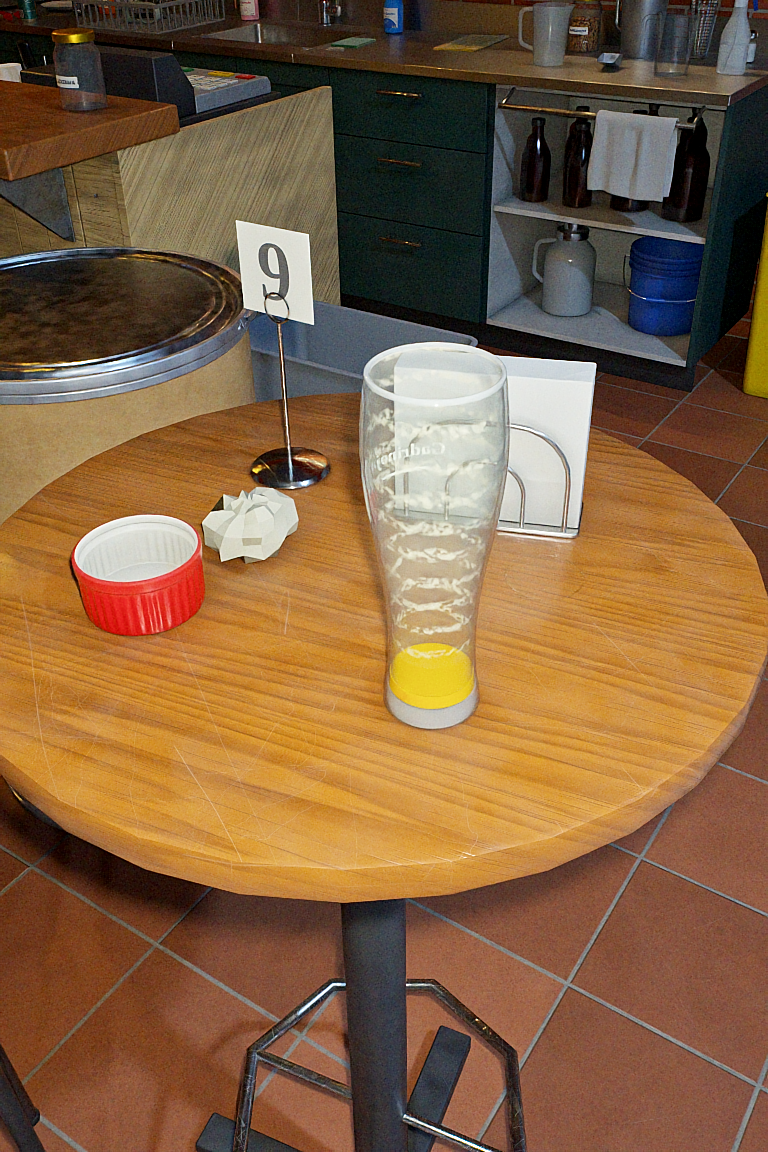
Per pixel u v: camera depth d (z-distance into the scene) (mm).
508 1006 1665
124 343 1552
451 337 2298
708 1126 1510
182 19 4033
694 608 756
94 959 1749
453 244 3609
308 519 864
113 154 1946
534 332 3622
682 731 653
